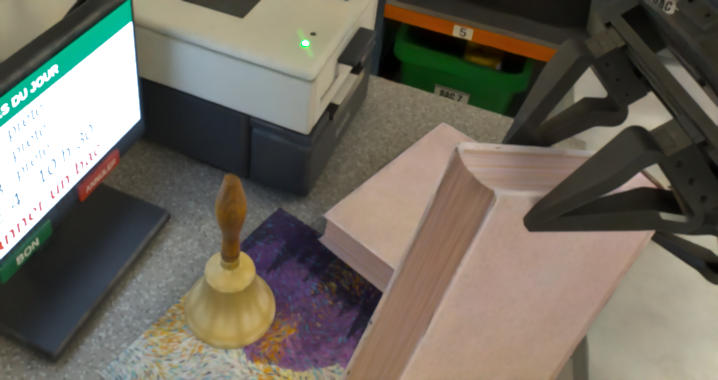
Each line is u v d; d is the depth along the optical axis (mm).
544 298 402
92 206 716
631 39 379
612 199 342
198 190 762
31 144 565
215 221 727
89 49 603
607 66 386
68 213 707
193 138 773
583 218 343
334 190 771
